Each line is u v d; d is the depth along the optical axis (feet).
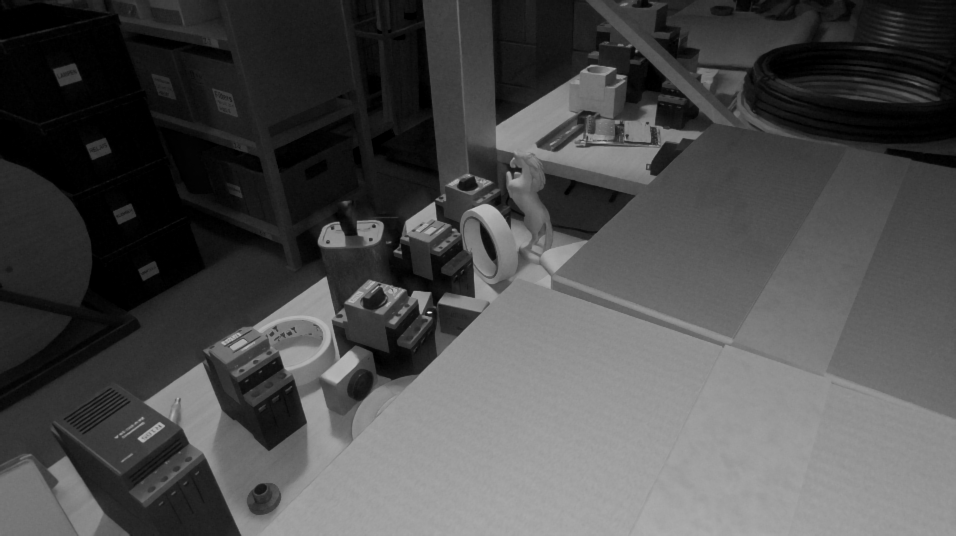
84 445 1.478
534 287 1.224
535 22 9.037
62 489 1.881
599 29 3.842
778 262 1.425
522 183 2.605
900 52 3.209
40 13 6.233
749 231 1.533
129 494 1.441
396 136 9.354
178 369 5.770
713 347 1.061
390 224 2.624
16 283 5.418
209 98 6.513
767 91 2.956
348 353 2.099
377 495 0.854
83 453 1.506
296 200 6.994
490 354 1.073
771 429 0.913
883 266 1.389
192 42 5.989
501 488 0.853
